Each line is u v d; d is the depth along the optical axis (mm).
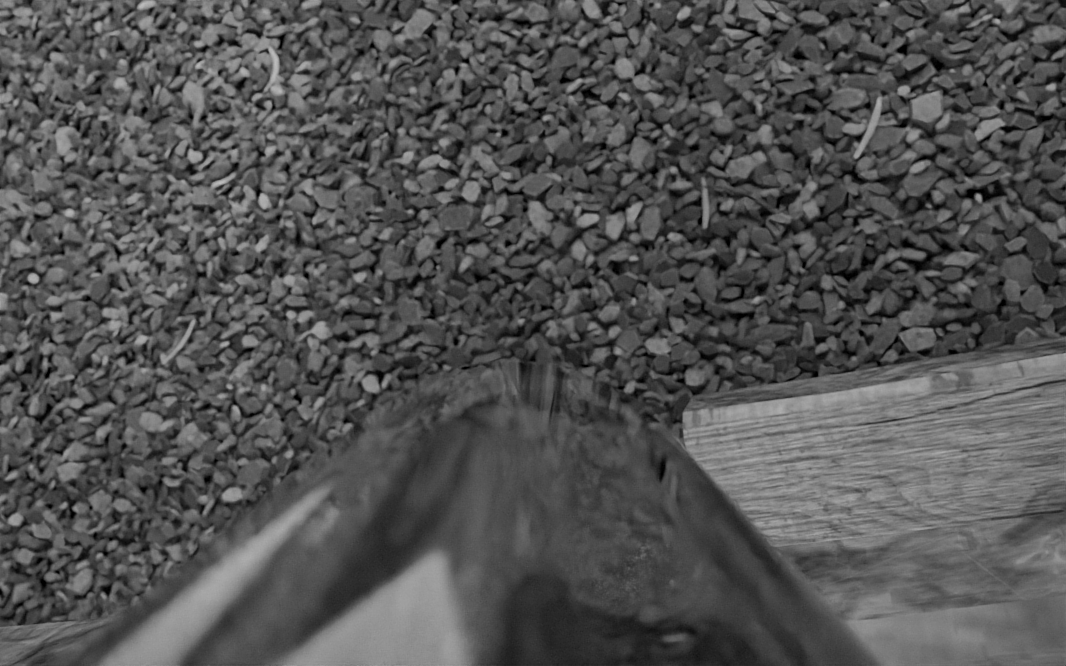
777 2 1009
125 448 1173
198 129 1206
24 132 1304
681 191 1004
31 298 1239
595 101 1060
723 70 1027
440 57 1122
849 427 492
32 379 1226
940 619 187
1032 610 182
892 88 959
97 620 284
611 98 1042
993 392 475
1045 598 183
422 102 1117
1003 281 903
